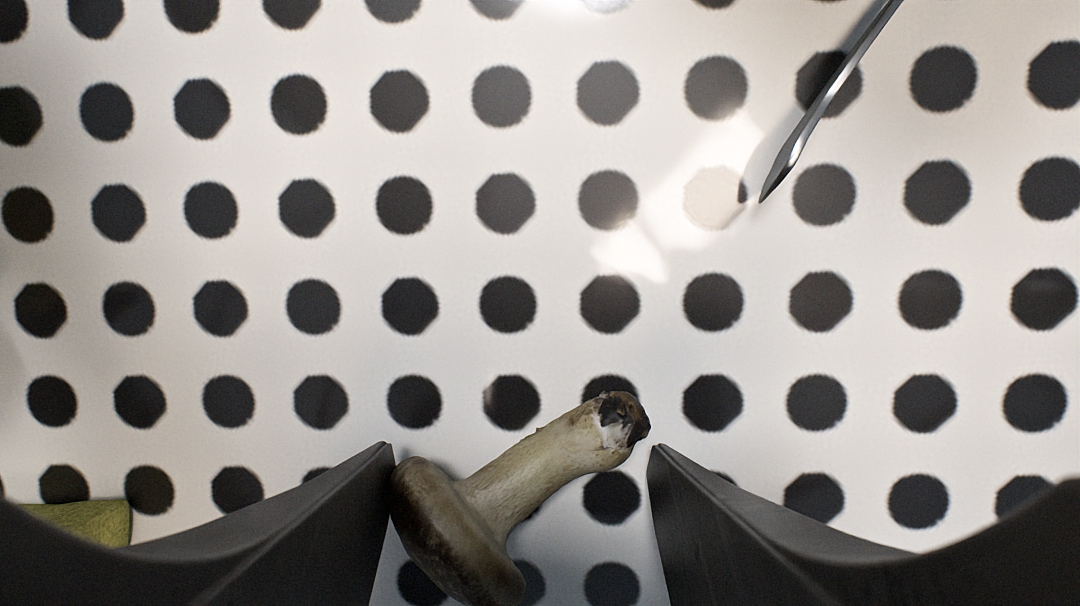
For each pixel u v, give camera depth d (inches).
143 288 6.49
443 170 6.08
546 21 5.82
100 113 6.28
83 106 6.29
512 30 5.85
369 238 6.23
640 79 5.82
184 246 6.40
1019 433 5.97
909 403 6.01
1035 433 5.95
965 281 5.82
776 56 5.69
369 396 6.45
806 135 5.05
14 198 6.48
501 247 6.13
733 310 6.03
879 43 5.61
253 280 6.39
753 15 5.66
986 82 5.58
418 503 5.33
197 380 6.58
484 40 5.88
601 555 6.48
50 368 6.70
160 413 6.67
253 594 3.12
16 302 6.63
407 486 5.45
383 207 6.17
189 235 6.38
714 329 6.07
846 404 6.06
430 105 6.00
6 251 6.56
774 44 5.68
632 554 6.45
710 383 6.14
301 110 6.11
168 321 6.52
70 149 6.36
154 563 2.38
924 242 5.80
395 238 6.21
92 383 6.69
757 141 5.81
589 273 6.10
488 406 6.36
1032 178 5.66
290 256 6.32
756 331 6.04
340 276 6.31
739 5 5.66
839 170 5.78
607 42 5.80
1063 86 5.53
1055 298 5.78
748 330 6.05
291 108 6.12
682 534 4.90
